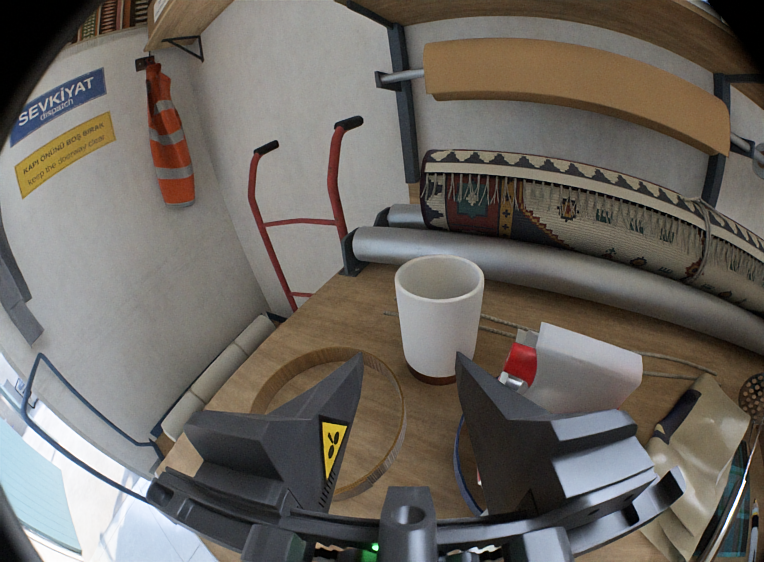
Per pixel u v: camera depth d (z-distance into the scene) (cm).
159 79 43.0
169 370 99.1
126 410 75.3
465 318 20.2
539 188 27.0
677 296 21.0
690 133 14.4
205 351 119.4
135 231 70.8
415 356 24.4
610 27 15.5
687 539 6.1
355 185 76.4
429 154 33.0
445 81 31.3
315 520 5.2
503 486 6.7
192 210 95.0
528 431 5.6
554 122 40.6
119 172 54.1
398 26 34.7
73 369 49.4
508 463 6.5
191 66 56.3
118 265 66.9
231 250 123.3
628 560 8.7
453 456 20.1
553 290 31.4
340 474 20.1
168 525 67.7
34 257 26.8
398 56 40.5
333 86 54.8
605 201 22.9
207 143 87.0
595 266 26.8
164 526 66.7
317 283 119.1
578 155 42.8
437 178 32.7
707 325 18.7
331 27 40.4
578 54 18.5
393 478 19.5
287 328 36.7
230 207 111.1
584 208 25.0
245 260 133.8
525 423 5.7
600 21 15.2
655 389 19.8
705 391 14.3
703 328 19.5
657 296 22.6
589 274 27.1
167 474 5.4
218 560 13.0
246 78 58.4
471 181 30.7
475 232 37.0
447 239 35.4
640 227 21.8
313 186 83.1
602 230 25.1
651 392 19.7
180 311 101.8
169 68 48.7
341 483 19.5
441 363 23.5
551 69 22.4
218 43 47.1
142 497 43.8
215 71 57.5
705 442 11.4
